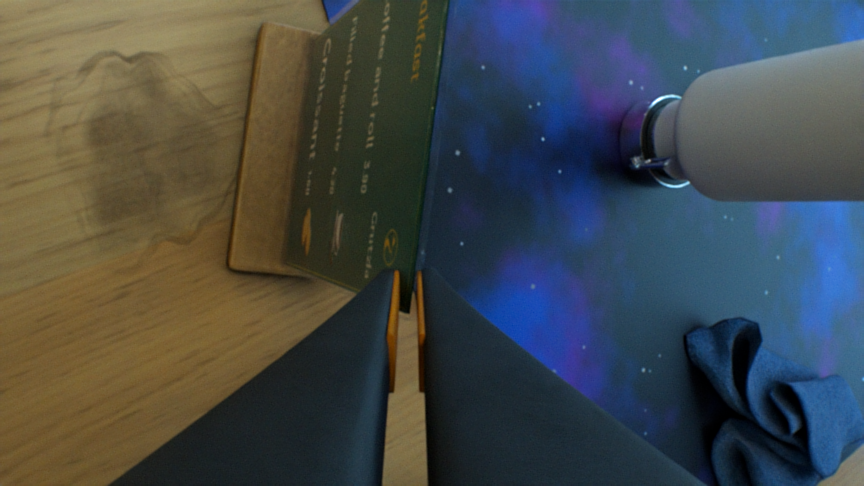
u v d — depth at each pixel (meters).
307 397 0.096
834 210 0.504
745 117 0.311
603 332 0.406
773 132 0.297
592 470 0.075
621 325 0.412
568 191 0.391
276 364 0.109
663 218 0.424
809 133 0.281
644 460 0.077
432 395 0.099
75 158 0.282
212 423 0.088
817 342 0.501
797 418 0.429
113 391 0.292
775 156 0.300
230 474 0.075
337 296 0.336
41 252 0.277
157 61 0.295
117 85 0.288
